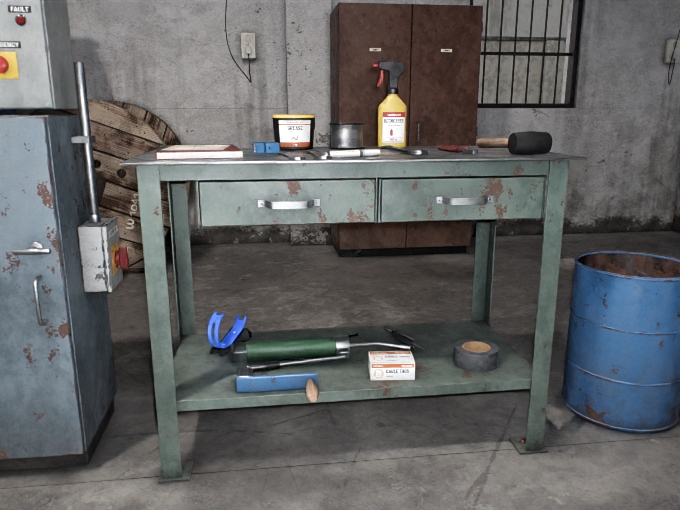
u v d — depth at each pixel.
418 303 2.915
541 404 1.611
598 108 4.354
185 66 3.912
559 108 4.315
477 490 1.477
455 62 3.585
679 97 4.416
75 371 1.481
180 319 1.897
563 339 2.453
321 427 1.772
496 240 4.335
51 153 1.358
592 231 4.585
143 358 2.269
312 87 3.935
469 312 2.784
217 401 1.491
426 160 1.376
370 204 1.422
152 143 3.335
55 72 1.429
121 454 1.633
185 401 1.479
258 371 1.644
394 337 1.890
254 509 1.407
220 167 1.352
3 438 1.485
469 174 1.434
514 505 1.420
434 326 1.986
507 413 1.853
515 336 2.487
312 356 1.716
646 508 1.409
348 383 1.571
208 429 1.761
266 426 1.778
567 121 4.347
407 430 1.755
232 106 4.012
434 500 1.439
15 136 1.320
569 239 4.367
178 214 1.823
